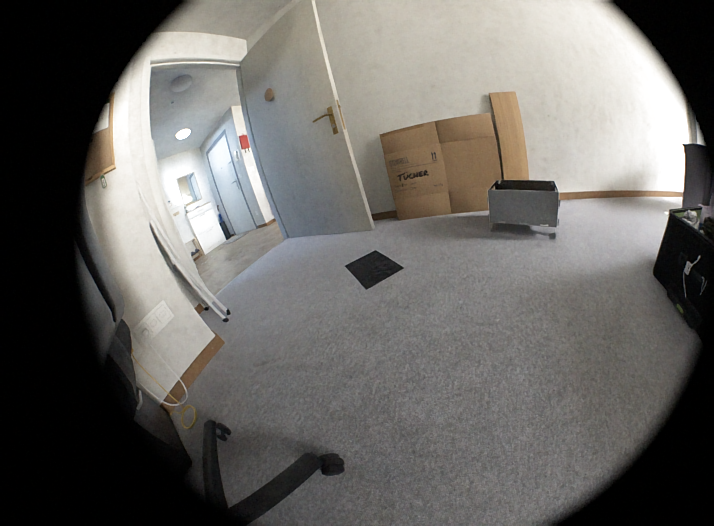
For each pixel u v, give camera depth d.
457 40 0.795
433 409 0.329
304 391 0.412
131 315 0.217
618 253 0.496
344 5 0.733
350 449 0.262
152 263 0.351
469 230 1.051
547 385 0.280
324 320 0.677
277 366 0.497
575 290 0.470
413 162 1.263
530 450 0.173
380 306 0.689
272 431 0.288
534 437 0.193
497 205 0.880
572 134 0.872
